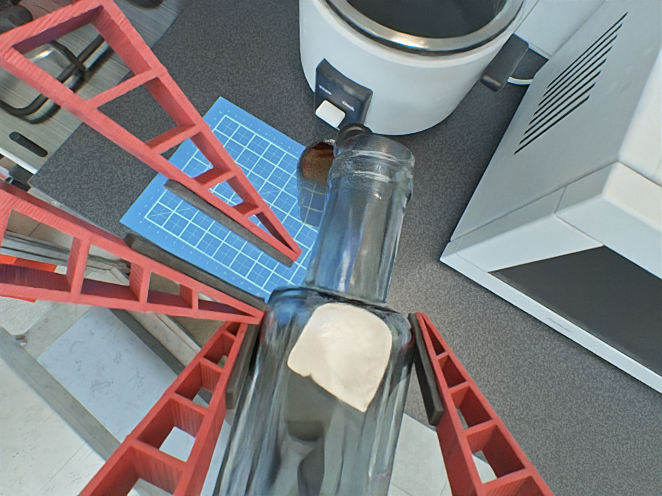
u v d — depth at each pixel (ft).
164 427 0.211
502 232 1.015
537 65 1.819
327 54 1.230
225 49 1.631
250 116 1.562
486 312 1.500
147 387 3.211
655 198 0.680
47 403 1.453
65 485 1.396
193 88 1.570
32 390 1.454
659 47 0.780
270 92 1.609
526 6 1.693
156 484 0.192
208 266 1.400
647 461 1.440
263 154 1.530
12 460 1.394
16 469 1.389
